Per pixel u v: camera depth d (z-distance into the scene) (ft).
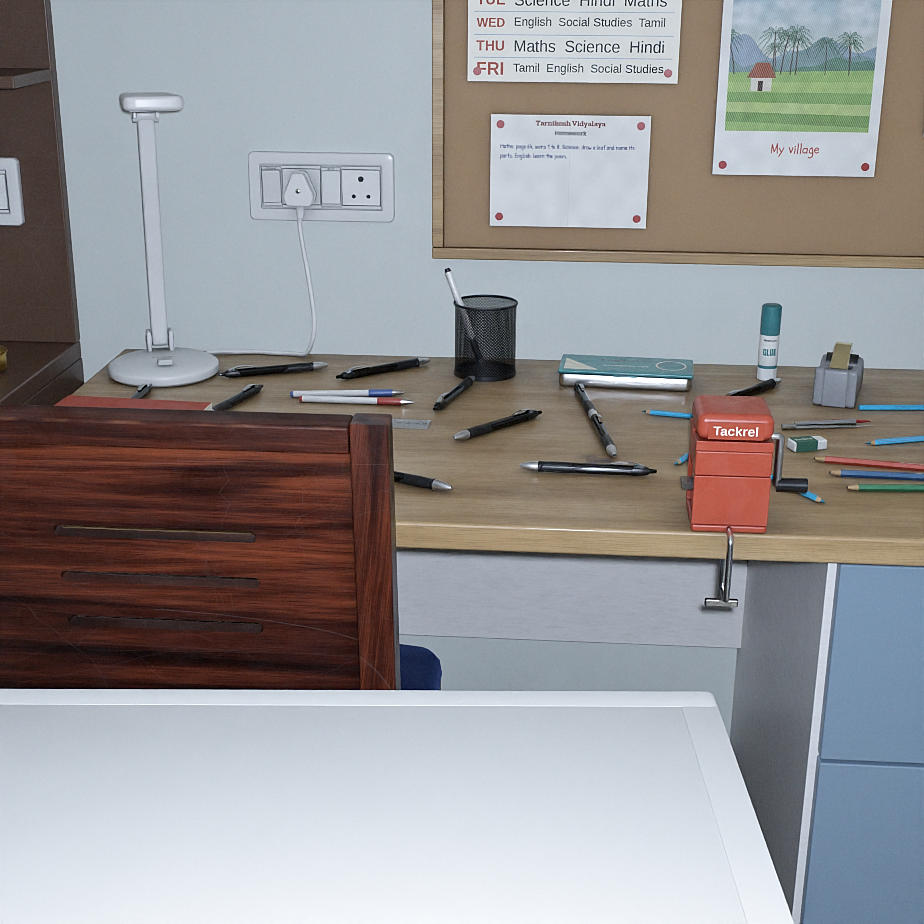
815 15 5.587
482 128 5.852
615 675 6.697
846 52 5.625
